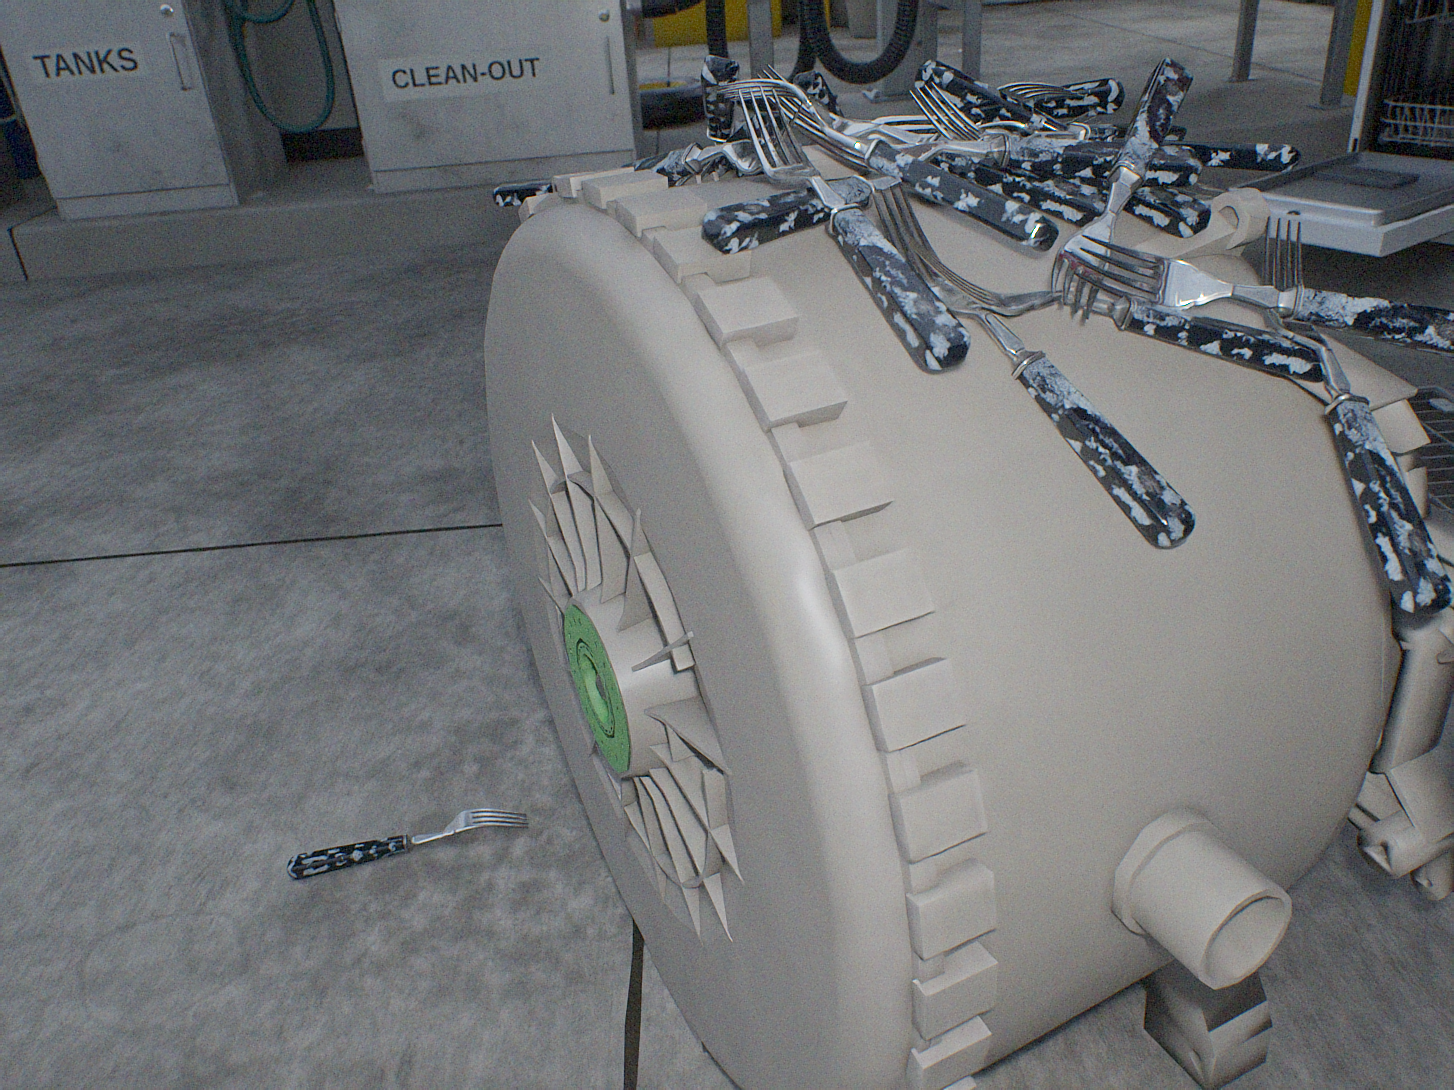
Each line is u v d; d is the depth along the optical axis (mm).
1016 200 545
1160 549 475
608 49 2549
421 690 1132
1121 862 485
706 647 498
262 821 980
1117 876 485
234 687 1162
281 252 2735
